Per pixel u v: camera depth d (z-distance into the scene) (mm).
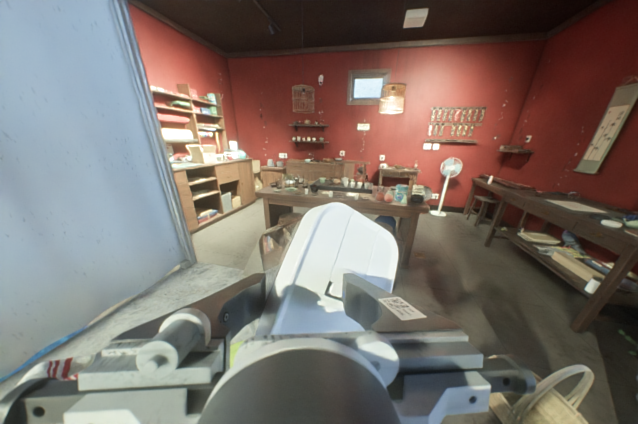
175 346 61
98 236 585
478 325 1482
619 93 1825
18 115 434
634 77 1730
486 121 3261
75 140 513
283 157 4261
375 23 2644
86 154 534
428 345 81
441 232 3013
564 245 2005
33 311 489
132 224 660
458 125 3354
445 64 3111
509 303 1697
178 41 2873
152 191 724
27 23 426
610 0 2005
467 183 3662
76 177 526
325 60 3447
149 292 708
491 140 3341
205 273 815
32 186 467
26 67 433
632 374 1190
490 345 1337
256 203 4084
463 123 3328
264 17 2587
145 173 695
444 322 94
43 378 65
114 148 599
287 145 4153
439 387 68
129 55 586
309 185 2524
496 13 2368
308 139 3869
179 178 2405
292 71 3623
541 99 2752
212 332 81
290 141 3909
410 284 1888
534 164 2743
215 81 3588
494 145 3357
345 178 2463
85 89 526
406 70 3248
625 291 1391
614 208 1735
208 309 98
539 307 1665
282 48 3460
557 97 2506
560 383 1134
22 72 429
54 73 468
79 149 521
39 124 460
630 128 1749
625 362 1256
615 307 1690
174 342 62
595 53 2113
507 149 3062
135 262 677
